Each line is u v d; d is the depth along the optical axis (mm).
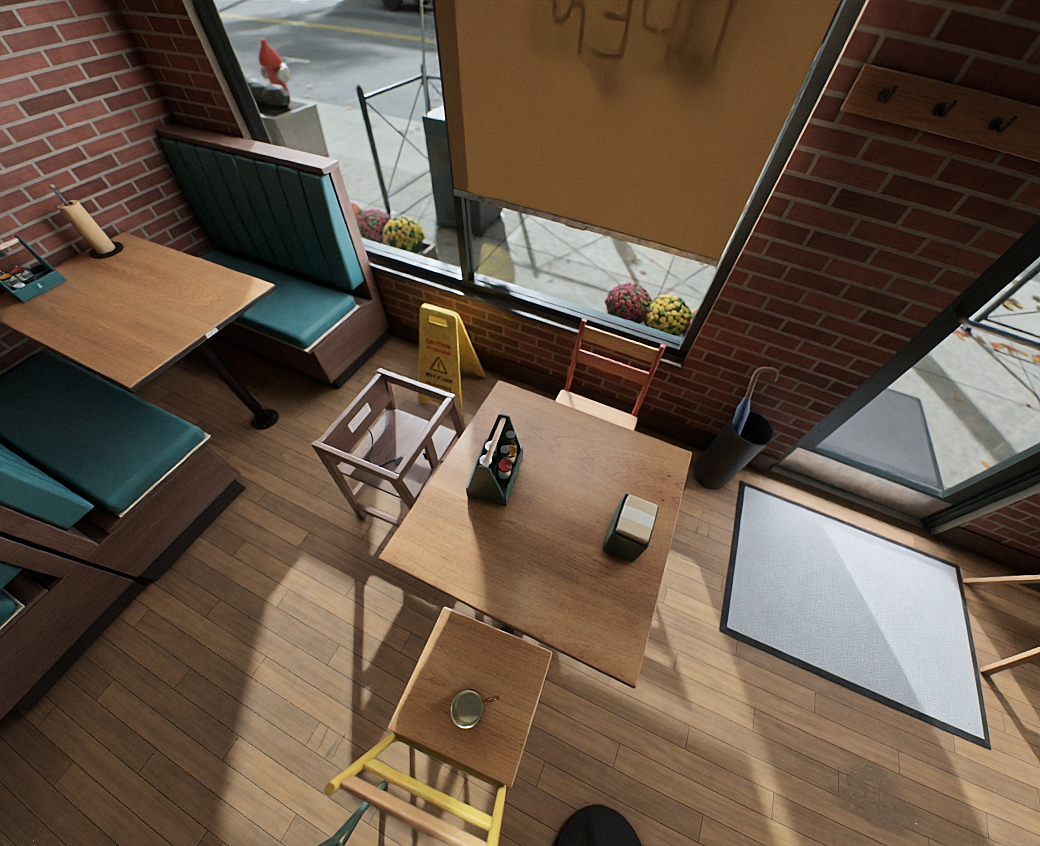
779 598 1755
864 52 889
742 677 1570
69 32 1509
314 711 1437
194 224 2241
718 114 1061
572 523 1141
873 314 1327
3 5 1325
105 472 1456
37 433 1540
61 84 1552
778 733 1461
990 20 762
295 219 1925
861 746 1441
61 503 1250
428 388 1449
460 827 1272
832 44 926
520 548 1090
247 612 1621
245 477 1985
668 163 1204
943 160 967
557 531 1125
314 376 2371
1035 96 811
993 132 875
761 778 1378
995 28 767
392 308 2451
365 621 1628
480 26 1128
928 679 1578
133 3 1556
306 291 2156
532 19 1067
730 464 1861
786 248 1294
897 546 1929
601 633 973
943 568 1870
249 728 1394
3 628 1206
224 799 1275
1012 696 1550
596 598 1022
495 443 1052
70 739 1334
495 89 1244
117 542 1459
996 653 1650
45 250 1710
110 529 1422
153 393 2271
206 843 1208
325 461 1370
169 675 1472
